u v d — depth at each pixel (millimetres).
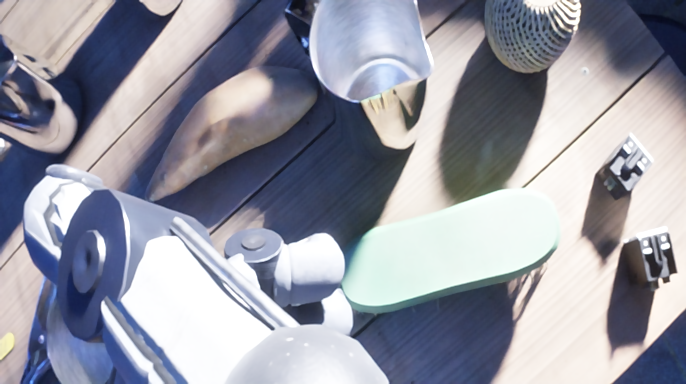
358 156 387
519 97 363
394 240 317
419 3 399
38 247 60
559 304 329
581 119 348
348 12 328
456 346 342
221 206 410
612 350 314
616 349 314
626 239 325
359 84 398
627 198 330
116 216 51
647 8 1114
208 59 442
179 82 446
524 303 336
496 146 361
